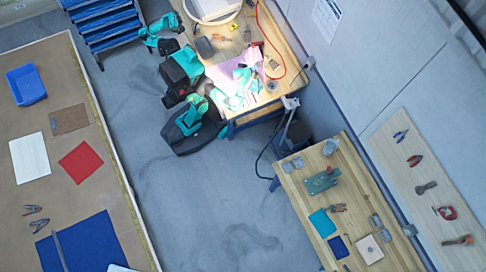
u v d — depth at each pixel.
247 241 3.848
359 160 3.116
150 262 3.028
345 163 3.178
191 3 3.746
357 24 2.405
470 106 1.808
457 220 2.226
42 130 3.378
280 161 3.181
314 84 3.414
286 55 3.615
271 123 4.252
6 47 4.549
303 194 3.094
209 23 3.678
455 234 2.301
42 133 3.369
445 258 2.514
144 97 4.348
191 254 3.806
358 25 2.400
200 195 3.994
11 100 3.469
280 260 3.791
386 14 2.105
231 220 3.913
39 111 3.436
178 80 2.867
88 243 3.072
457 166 2.068
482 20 1.573
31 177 3.235
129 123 4.247
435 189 2.305
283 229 3.886
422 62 1.993
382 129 2.595
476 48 1.649
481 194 1.982
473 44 1.663
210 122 4.072
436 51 1.869
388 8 2.070
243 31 3.697
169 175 4.061
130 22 4.029
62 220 3.130
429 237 2.595
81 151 3.317
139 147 4.159
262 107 3.856
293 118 4.272
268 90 3.447
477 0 1.528
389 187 2.886
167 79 2.938
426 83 2.030
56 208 3.161
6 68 3.572
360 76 2.626
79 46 4.556
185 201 3.974
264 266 3.772
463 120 1.888
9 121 3.404
